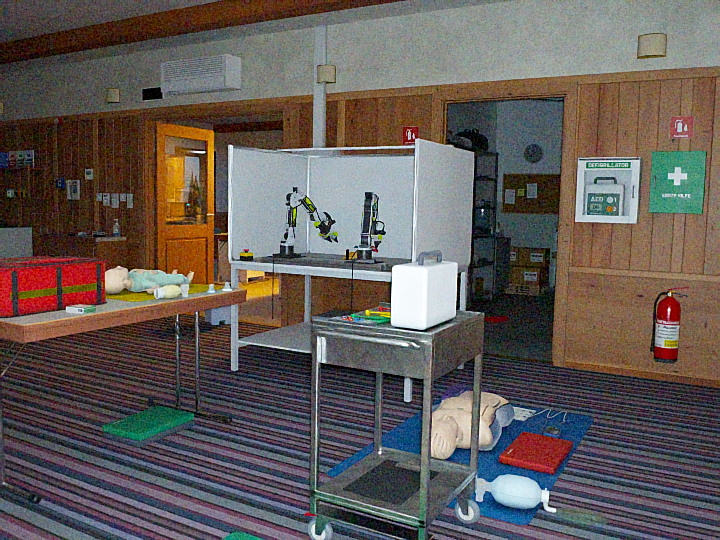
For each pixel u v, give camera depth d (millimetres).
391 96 5506
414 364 2045
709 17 4305
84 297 2801
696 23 4347
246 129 12942
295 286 6153
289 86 6014
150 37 5652
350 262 4046
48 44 6162
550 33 4829
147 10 5381
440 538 2354
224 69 6072
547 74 4865
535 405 3982
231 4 5040
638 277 4660
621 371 4755
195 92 6489
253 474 2882
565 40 4780
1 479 2631
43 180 7844
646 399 4142
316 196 5305
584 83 4731
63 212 7754
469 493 2431
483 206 7991
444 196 4179
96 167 7403
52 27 5935
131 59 6999
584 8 4696
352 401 3995
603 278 4781
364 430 3483
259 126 12778
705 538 2367
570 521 2496
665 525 2468
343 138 5774
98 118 7320
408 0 5007
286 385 4315
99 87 7281
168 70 6422
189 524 2414
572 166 4813
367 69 5605
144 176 7030
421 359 2032
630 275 4679
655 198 4433
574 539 2358
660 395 4236
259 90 6186
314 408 2217
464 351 2247
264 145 14467
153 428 3234
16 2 5170
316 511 2256
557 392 4273
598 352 4838
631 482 2864
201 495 2660
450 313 2299
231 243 4500
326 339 2201
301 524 2438
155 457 3043
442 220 4176
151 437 3223
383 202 5018
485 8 5056
